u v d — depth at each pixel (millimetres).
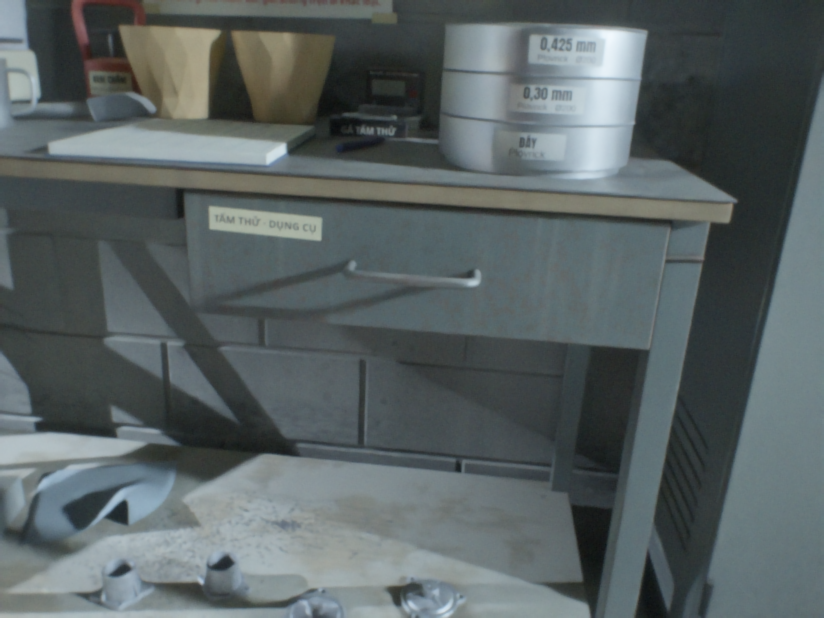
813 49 800
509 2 1143
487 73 676
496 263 678
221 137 783
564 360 1338
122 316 1408
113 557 1131
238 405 1445
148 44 999
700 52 1136
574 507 1440
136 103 972
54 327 1432
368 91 1121
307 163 715
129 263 1368
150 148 681
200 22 1205
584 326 689
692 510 1085
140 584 1066
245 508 1266
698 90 1153
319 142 880
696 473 1081
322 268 698
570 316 687
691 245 666
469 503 1310
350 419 1427
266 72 1023
